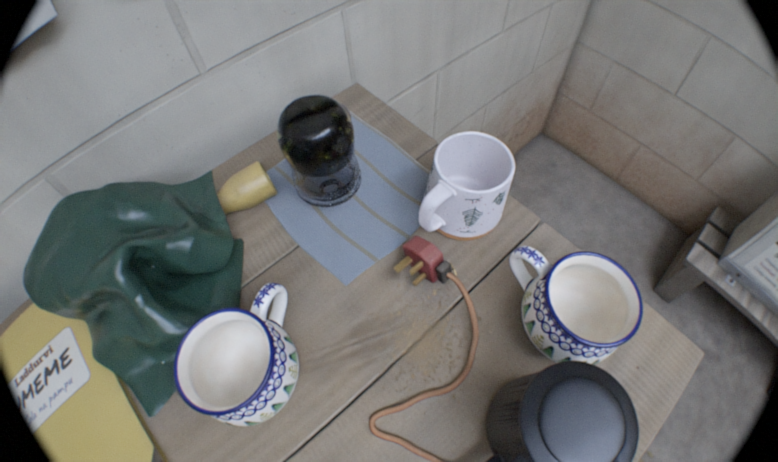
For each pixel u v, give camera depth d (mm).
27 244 406
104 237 355
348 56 598
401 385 358
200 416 346
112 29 342
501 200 391
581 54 1248
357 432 336
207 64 445
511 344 374
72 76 341
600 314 368
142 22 360
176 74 425
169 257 363
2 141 317
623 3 1026
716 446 918
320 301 408
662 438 958
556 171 1499
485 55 886
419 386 356
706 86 973
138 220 389
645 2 973
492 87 1021
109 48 352
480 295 404
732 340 1089
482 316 391
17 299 432
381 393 354
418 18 649
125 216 384
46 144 360
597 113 1342
